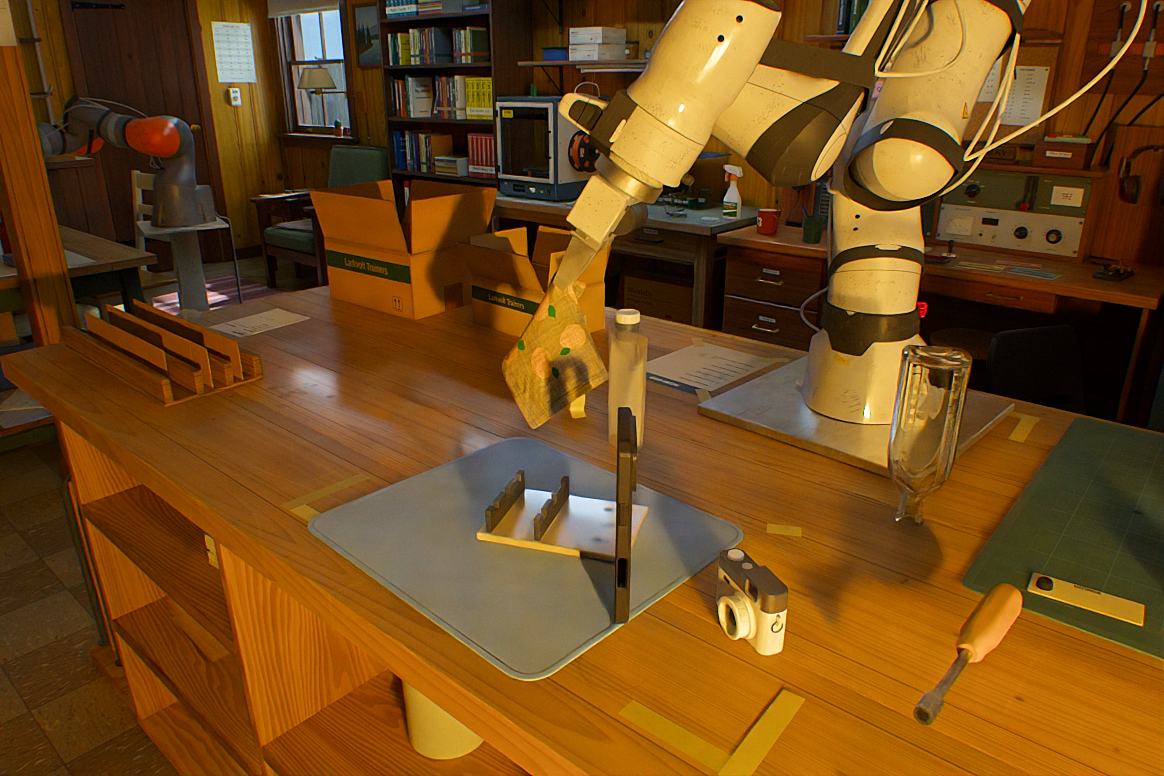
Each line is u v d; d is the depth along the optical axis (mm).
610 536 773
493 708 575
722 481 902
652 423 1054
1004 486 887
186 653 1415
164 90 5635
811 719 563
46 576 2266
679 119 694
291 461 949
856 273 975
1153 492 867
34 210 2441
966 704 575
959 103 866
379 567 738
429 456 962
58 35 5058
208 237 6131
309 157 6181
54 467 2917
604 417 1073
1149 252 2679
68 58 5133
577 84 4293
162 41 5545
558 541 765
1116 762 521
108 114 3292
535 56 4430
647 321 1498
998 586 635
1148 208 2647
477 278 1445
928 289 2714
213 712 1281
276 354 1321
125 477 1461
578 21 4175
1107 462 937
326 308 1587
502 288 1401
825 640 644
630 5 3943
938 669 610
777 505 850
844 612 678
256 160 6271
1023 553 756
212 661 1387
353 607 685
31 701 1799
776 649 626
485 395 1148
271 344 1371
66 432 1366
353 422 1058
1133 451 965
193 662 1393
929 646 635
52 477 2843
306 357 1306
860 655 626
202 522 868
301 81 5089
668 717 566
